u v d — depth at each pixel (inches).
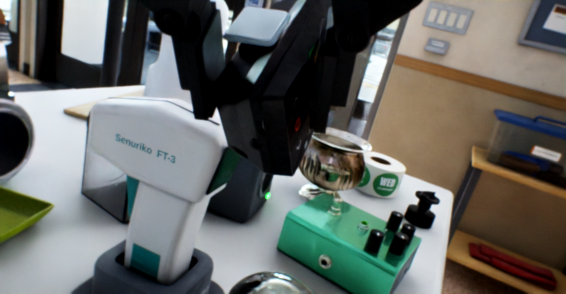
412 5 5.01
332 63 5.46
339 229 15.95
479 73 74.61
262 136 6.22
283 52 6.15
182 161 9.51
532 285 65.99
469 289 73.29
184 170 9.55
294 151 6.69
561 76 69.24
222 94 6.30
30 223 13.76
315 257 15.77
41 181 17.41
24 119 16.05
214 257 15.32
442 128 79.30
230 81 6.33
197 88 6.09
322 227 15.75
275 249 16.89
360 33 5.21
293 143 6.52
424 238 21.45
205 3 5.81
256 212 19.59
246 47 6.69
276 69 5.93
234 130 6.79
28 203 14.66
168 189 9.91
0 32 14.80
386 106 83.27
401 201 25.83
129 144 9.93
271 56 6.05
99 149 10.32
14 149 16.19
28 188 16.65
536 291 64.41
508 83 72.69
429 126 80.31
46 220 14.92
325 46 5.54
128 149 9.99
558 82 69.59
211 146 9.19
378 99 84.75
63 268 12.80
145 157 9.86
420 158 82.31
